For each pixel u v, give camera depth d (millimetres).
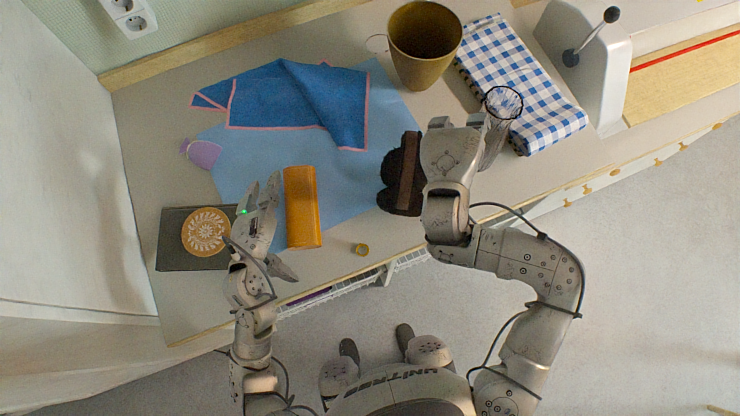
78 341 636
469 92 877
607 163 826
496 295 1626
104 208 688
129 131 852
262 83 867
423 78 787
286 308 1614
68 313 497
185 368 1541
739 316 1583
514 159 828
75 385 1069
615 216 1726
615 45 803
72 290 520
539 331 474
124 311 629
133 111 868
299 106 853
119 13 692
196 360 1550
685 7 846
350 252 770
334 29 931
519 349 481
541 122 797
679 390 1498
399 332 1563
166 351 1108
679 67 965
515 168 822
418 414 324
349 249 772
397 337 1563
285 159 825
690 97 937
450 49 803
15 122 517
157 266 746
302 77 855
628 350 1552
